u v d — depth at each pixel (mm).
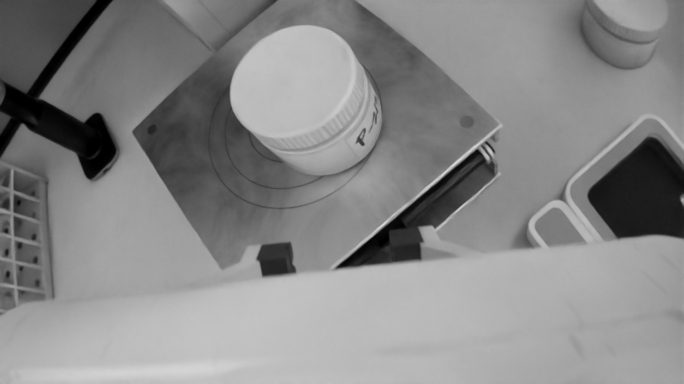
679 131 278
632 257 102
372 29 279
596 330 84
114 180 440
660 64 286
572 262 105
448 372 65
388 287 109
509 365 81
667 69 284
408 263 119
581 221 283
